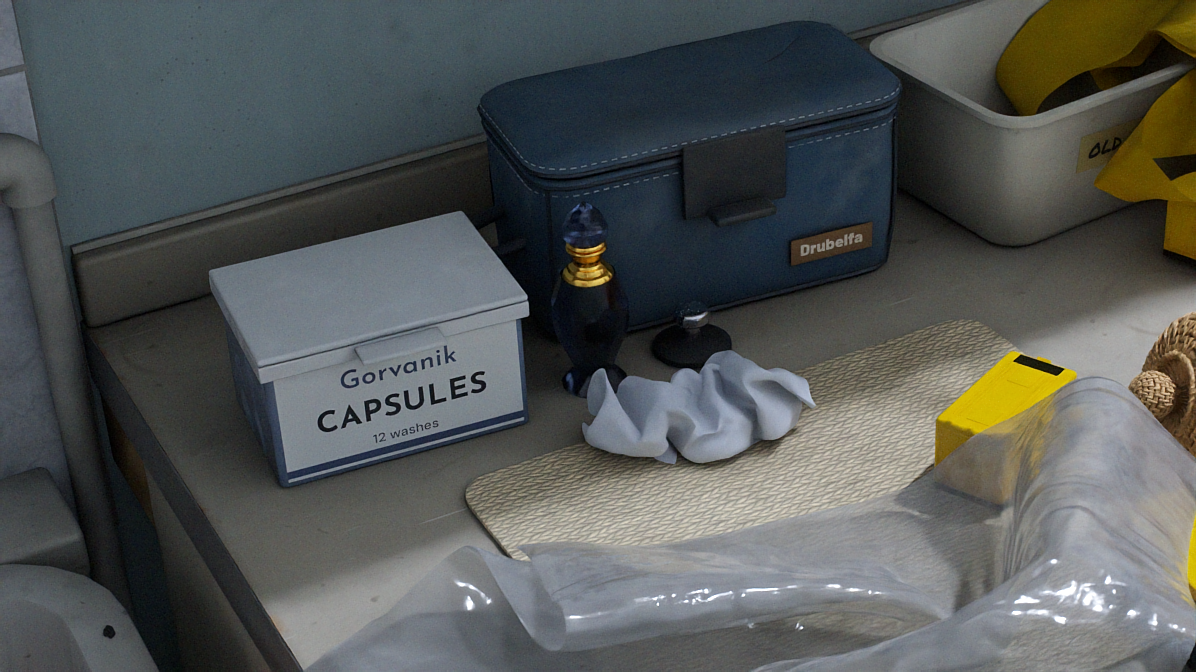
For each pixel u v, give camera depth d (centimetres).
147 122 127.2
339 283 117.0
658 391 114.2
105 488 133.5
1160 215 134.5
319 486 115.6
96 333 129.6
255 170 131.7
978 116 127.5
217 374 125.2
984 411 109.7
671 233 123.7
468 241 120.0
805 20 145.0
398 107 134.2
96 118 125.7
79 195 127.3
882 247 129.9
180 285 131.1
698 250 125.0
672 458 115.2
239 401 121.8
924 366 121.5
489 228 137.5
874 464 114.1
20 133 123.1
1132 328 124.2
